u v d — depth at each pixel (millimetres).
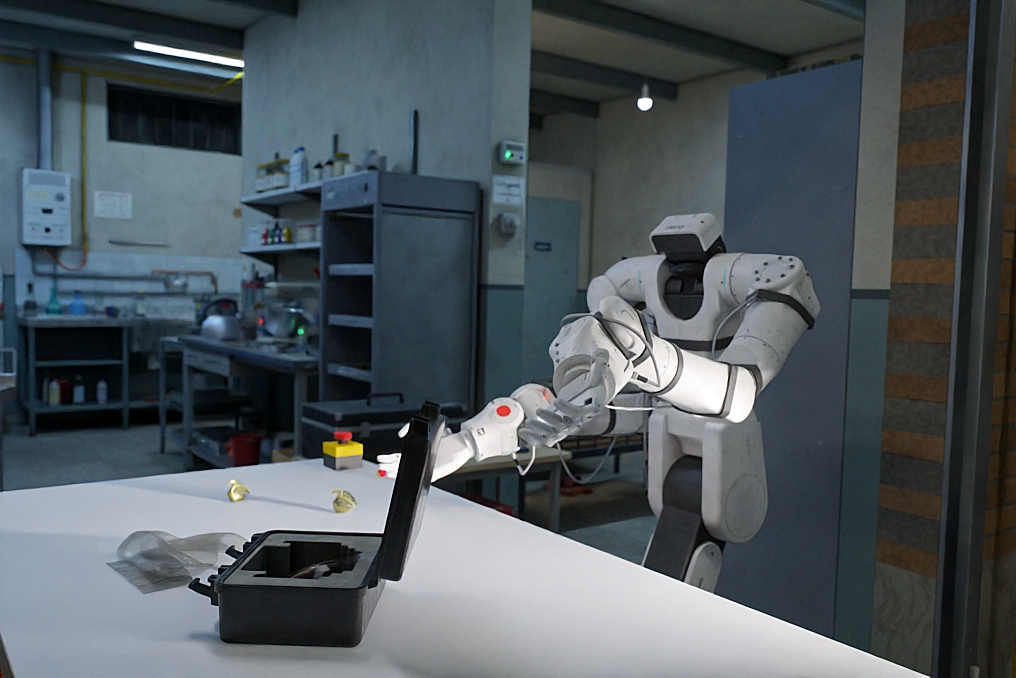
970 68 1894
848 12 5003
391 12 4345
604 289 1865
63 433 6595
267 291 4708
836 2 4906
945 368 1949
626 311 1177
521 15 3698
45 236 6784
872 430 2096
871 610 2106
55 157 6958
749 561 2482
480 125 3713
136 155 7319
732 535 1678
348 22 4747
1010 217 2072
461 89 3830
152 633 1008
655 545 1750
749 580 2483
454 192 3598
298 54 5325
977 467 1906
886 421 2066
